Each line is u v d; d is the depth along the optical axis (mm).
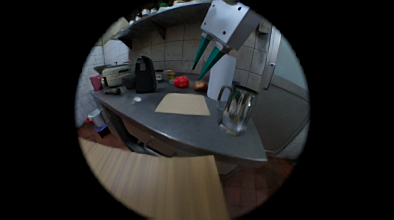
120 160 95
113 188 55
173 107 305
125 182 69
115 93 373
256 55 431
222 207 58
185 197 71
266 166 701
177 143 190
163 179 89
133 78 447
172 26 500
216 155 165
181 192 76
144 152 671
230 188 556
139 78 370
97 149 93
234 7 58
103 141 785
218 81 361
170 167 108
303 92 354
